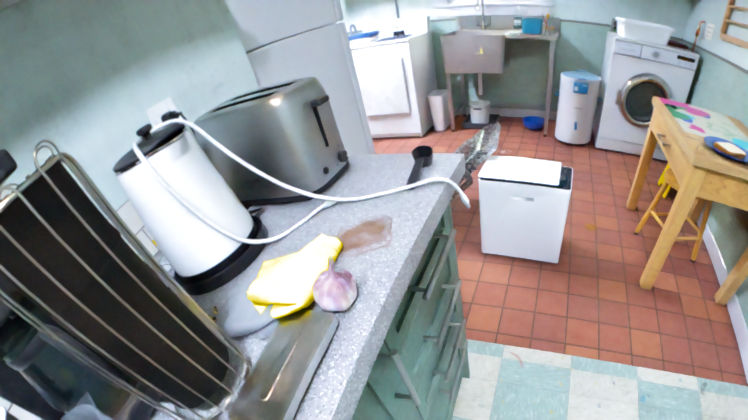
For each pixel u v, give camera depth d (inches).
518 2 78.81
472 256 69.27
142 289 7.66
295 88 15.36
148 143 10.15
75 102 9.65
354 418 17.45
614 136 93.57
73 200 4.85
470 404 51.15
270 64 26.87
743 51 45.55
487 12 83.75
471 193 83.56
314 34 30.90
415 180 20.32
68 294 5.16
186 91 17.42
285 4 24.43
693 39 68.22
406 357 23.35
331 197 19.13
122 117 13.35
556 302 61.44
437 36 94.01
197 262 14.88
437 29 91.62
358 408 17.78
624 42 67.41
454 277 33.15
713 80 61.07
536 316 59.79
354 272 16.06
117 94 12.21
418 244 17.75
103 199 5.87
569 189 51.97
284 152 17.21
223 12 16.67
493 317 60.04
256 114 14.88
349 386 12.93
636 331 57.25
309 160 18.48
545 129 102.54
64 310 5.53
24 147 7.69
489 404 51.02
